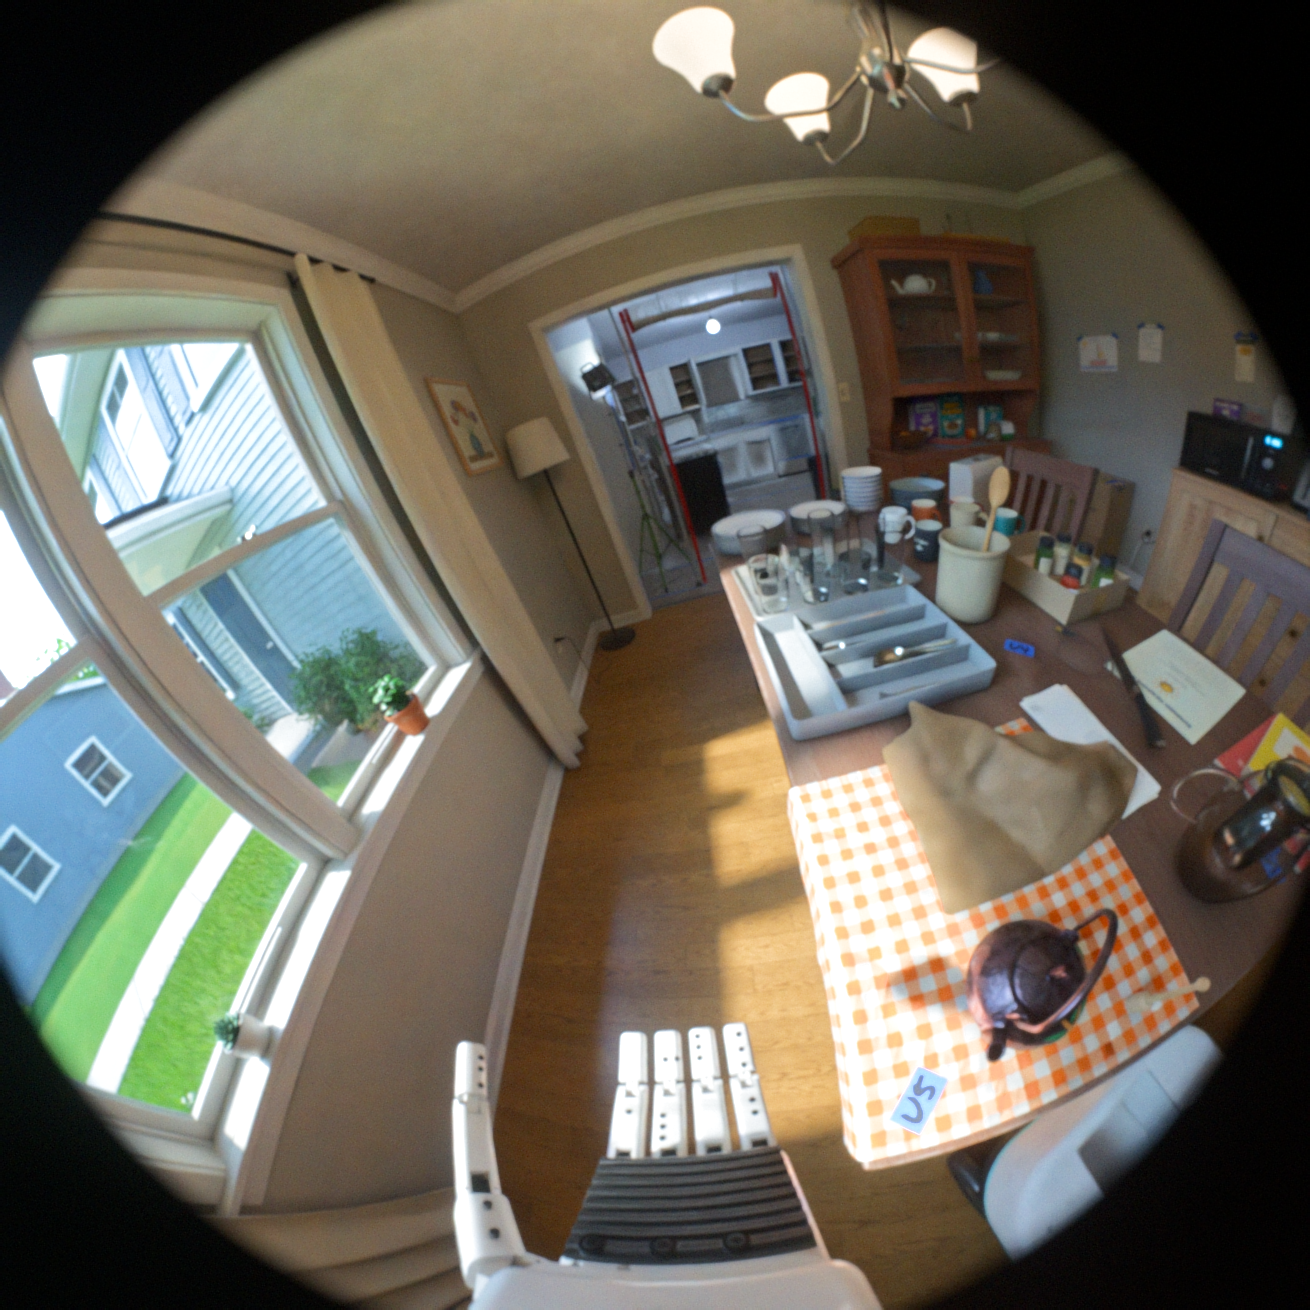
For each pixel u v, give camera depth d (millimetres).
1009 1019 135
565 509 2206
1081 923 141
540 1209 328
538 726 1467
